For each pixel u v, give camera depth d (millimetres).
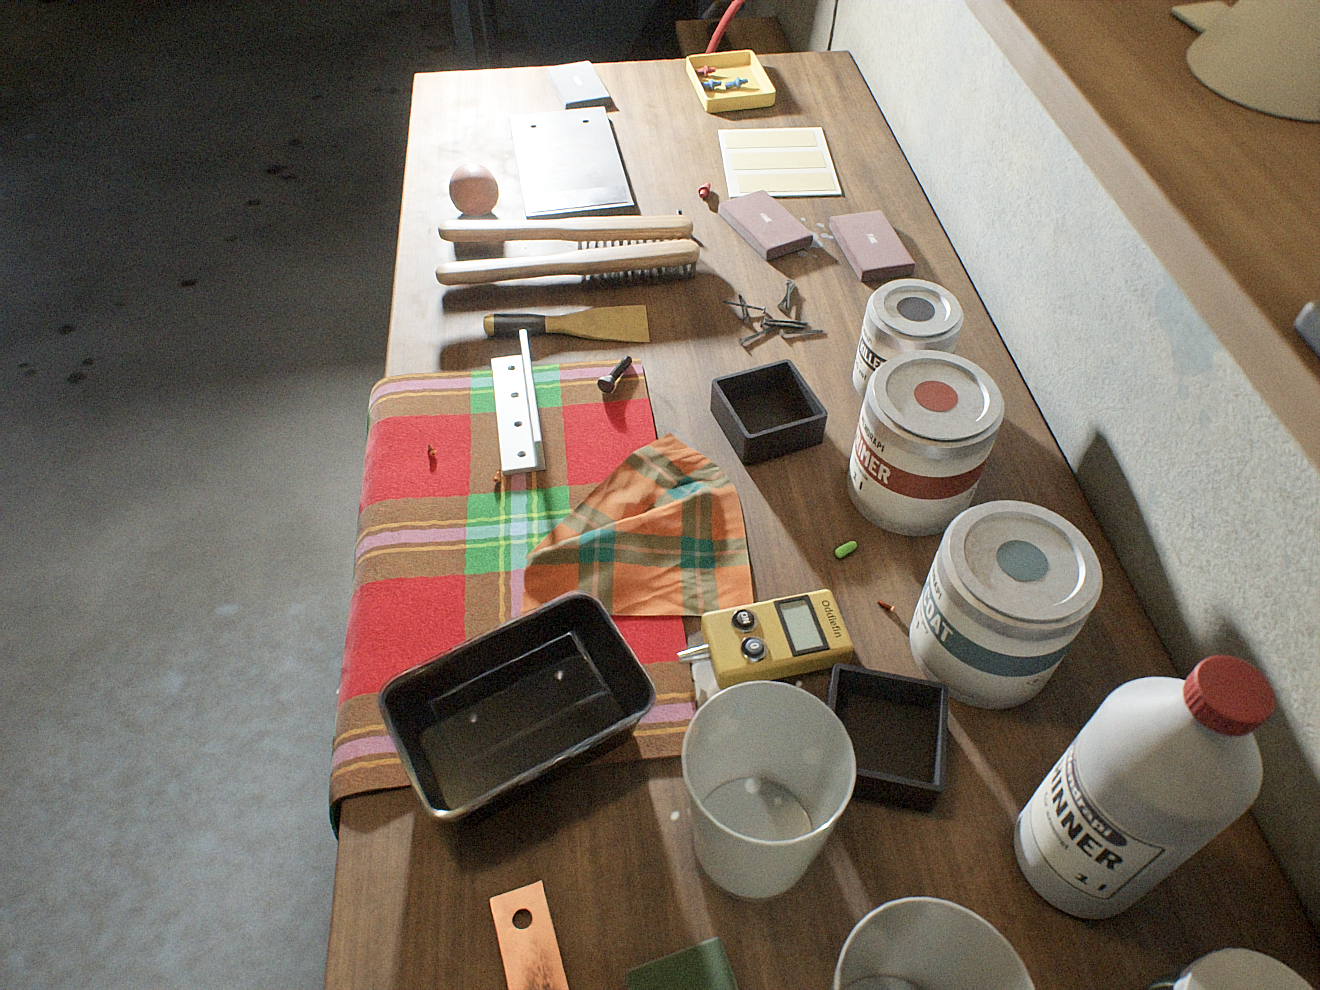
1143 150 387
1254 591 660
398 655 751
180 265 2552
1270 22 399
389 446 897
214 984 1420
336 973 608
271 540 1956
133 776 1628
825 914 632
